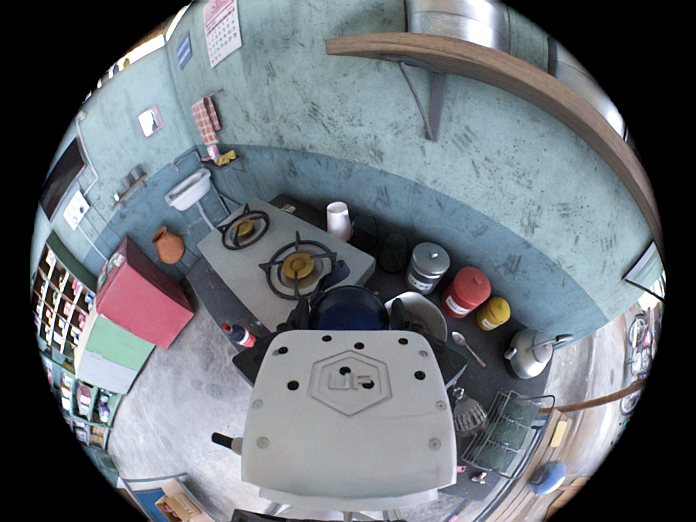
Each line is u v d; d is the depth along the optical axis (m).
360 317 0.167
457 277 0.419
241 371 0.108
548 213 0.229
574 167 0.129
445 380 0.102
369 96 0.295
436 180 0.371
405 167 0.395
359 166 0.474
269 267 0.493
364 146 0.414
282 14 0.122
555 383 0.828
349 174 0.517
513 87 0.079
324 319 0.167
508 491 0.265
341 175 0.538
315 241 0.531
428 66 0.132
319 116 0.403
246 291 0.465
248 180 0.944
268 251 0.532
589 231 0.163
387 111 0.306
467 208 0.368
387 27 0.131
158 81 0.351
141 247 1.049
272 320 0.421
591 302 0.213
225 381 1.095
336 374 0.089
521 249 0.328
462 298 0.409
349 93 0.309
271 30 0.178
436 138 0.290
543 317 0.374
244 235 0.577
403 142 0.347
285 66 0.293
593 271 0.186
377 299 0.183
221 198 1.578
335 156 0.492
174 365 1.122
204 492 0.506
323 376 0.087
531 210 0.257
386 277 0.565
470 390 0.376
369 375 0.087
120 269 0.641
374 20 0.122
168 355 1.164
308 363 0.094
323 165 0.547
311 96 0.357
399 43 0.073
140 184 0.804
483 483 0.208
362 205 0.585
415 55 0.090
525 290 0.381
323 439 0.056
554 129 0.117
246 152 0.735
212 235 0.595
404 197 0.464
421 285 0.485
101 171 0.401
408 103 0.267
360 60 0.224
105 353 0.614
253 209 0.649
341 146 0.452
